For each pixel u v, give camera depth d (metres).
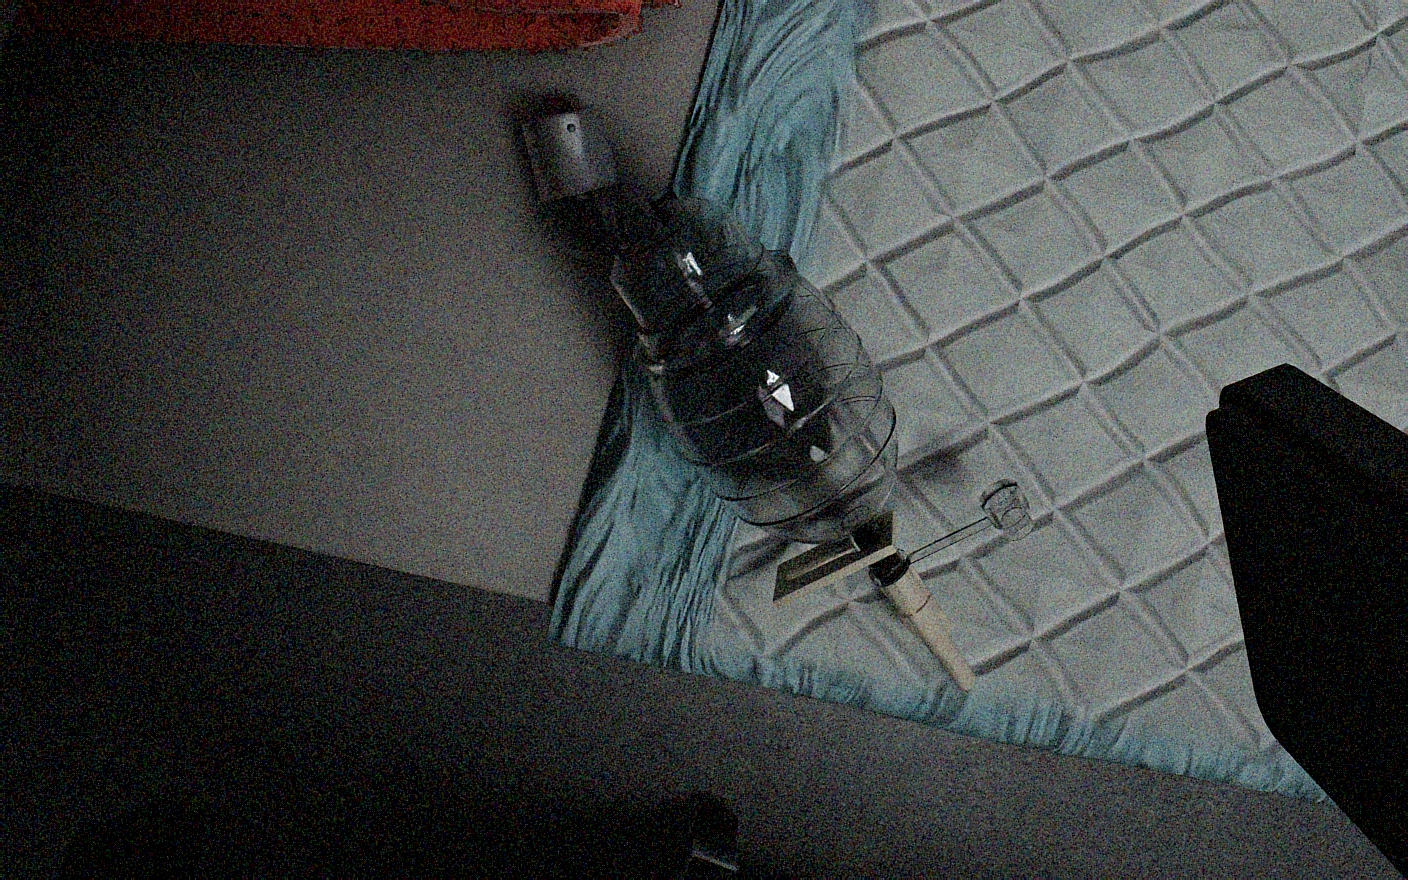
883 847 1.136
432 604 1.088
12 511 1.035
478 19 0.280
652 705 1.113
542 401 0.286
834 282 0.300
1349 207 0.330
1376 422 0.098
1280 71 0.331
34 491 1.040
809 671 0.287
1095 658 0.301
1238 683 0.307
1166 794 1.193
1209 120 0.326
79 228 0.272
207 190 0.278
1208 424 0.109
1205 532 0.311
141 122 0.277
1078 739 0.298
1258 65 0.330
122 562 1.046
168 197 0.276
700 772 1.114
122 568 1.045
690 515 0.287
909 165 0.308
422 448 0.280
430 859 1.062
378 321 0.281
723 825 1.062
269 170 0.281
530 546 0.281
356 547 0.274
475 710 1.084
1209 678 0.306
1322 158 0.330
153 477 0.268
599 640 0.281
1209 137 0.325
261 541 1.069
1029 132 0.315
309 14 0.272
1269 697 0.114
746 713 1.128
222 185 0.279
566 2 0.267
